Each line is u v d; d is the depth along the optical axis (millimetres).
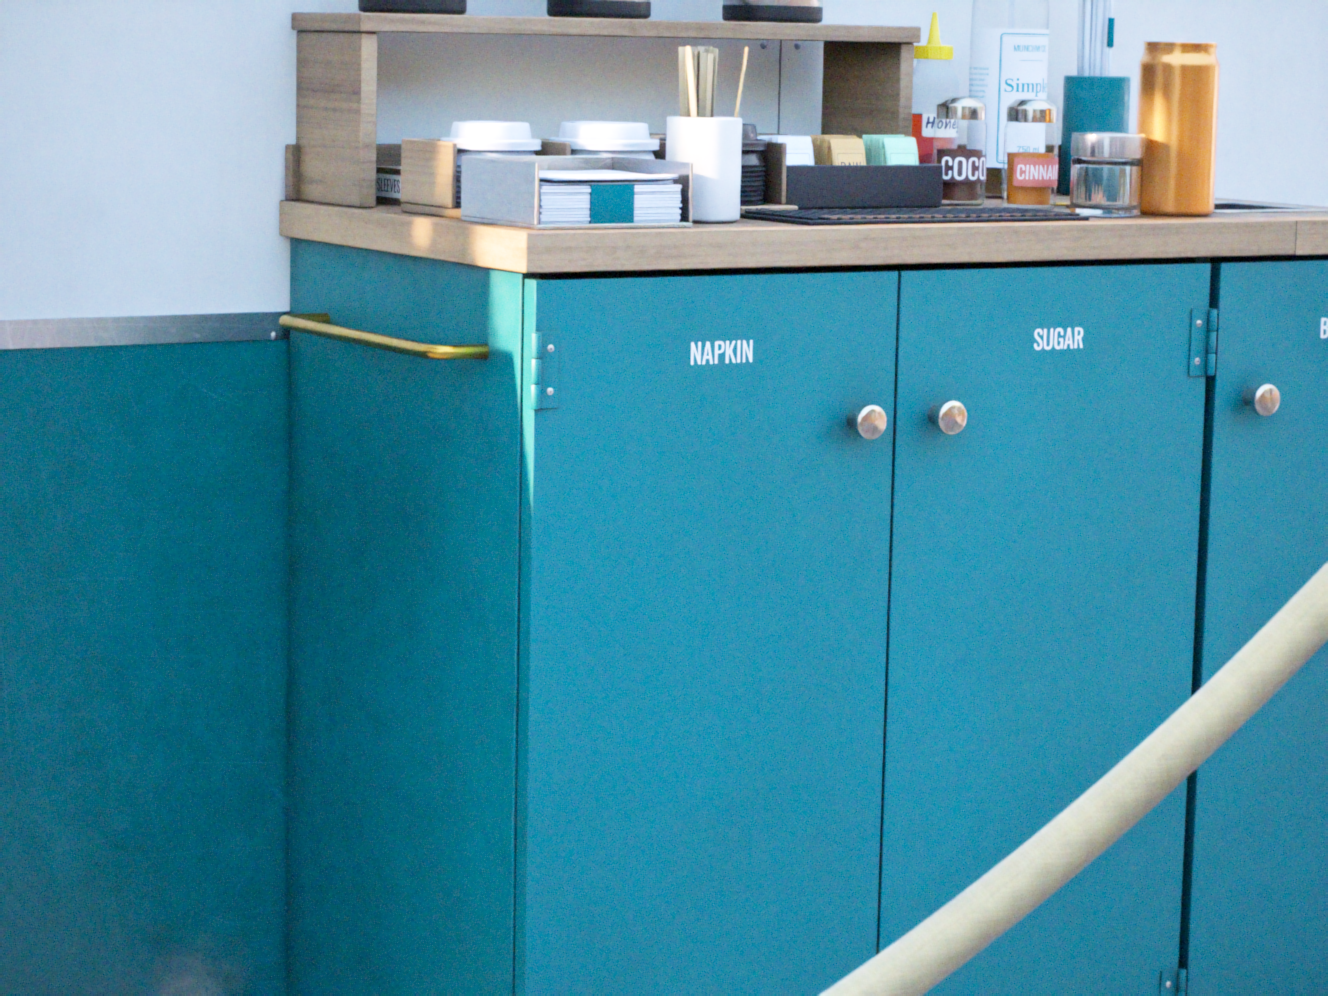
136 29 2723
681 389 2524
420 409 2614
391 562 2676
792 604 2610
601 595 2511
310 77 2766
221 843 2869
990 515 2707
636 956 2575
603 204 2482
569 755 2515
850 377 2610
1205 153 2834
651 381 2508
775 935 2646
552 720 2502
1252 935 2938
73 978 2809
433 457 2599
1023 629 2743
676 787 2573
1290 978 2972
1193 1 3340
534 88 2936
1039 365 2714
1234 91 3387
